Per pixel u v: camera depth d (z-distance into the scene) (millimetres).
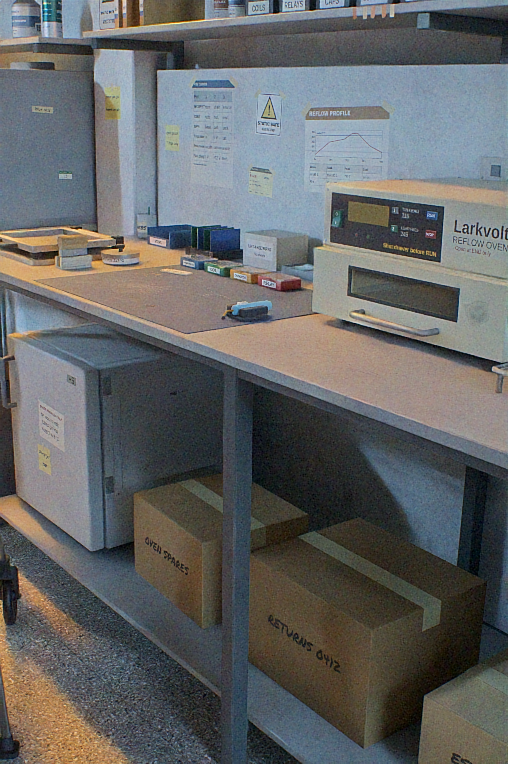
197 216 2869
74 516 2559
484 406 1365
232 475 1730
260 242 2429
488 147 1990
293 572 1927
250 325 1825
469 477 2210
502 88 1937
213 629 2202
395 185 1789
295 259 2440
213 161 2756
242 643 1841
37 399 2623
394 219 1684
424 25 1764
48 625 2464
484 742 1574
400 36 2227
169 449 2594
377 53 2294
